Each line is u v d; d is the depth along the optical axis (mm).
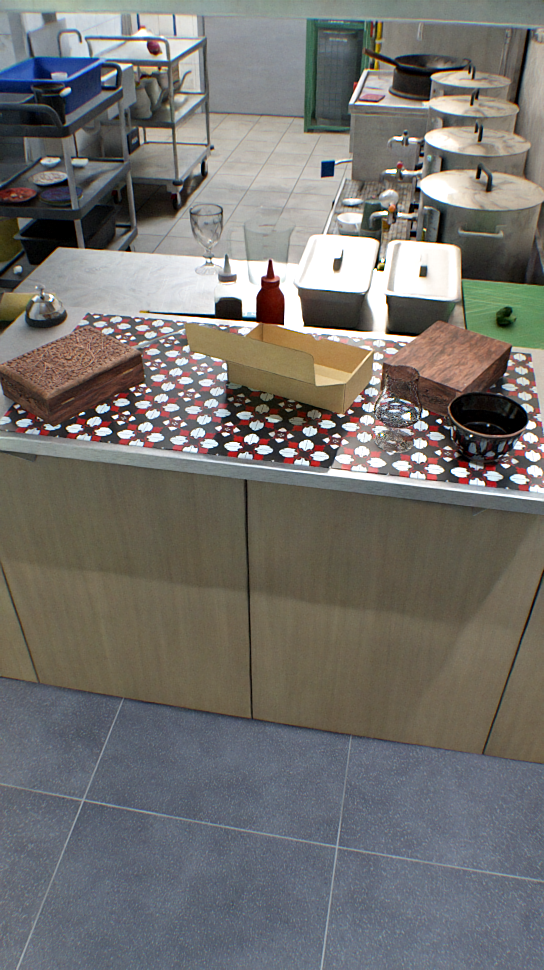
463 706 1749
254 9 953
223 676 1842
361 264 1789
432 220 2048
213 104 6662
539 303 1827
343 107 6046
